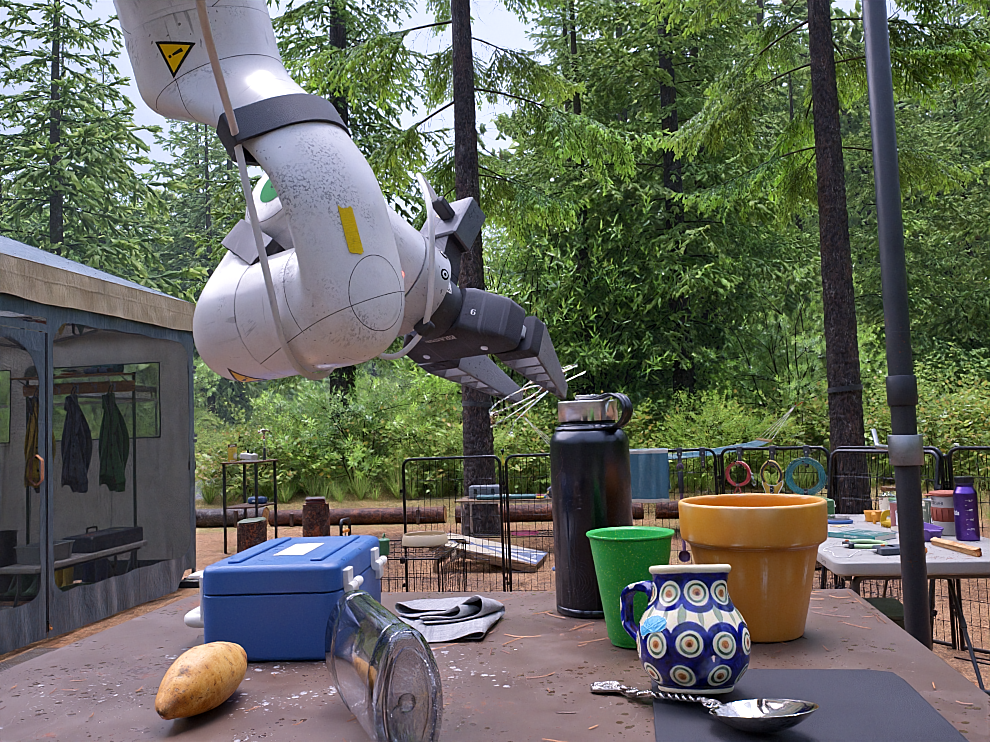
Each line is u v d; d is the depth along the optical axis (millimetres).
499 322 613
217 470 11721
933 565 2444
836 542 2872
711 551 783
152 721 623
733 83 9405
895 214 1114
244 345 482
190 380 6648
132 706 660
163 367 6269
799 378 11807
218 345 495
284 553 852
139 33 453
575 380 14514
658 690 639
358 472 11763
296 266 452
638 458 5205
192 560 6548
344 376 13142
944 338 14515
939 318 15549
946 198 14537
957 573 2434
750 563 762
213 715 632
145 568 5908
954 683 639
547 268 14217
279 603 774
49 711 654
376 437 12566
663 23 13904
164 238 27462
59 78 27315
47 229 29995
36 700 683
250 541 7635
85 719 632
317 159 441
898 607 3181
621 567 763
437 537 3878
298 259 436
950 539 2836
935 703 597
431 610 900
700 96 14296
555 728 579
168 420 6785
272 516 10569
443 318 605
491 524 8952
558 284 13293
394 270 475
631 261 13881
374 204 468
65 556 5348
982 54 8227
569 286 13362
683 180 16950
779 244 16161
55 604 4985
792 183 9349
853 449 4543
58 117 27111
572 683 677
